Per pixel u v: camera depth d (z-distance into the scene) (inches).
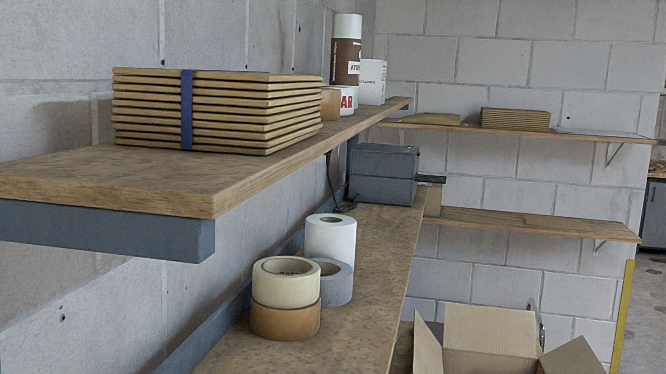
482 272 109.34
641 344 164.06
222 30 36.88
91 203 14.20
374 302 39.85
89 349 25.45
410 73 105.58
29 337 21.57
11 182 14.56
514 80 102.20
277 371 30.13
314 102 25.90
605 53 98.48
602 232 94.50
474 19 101.76
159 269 31.25
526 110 96.66
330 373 30.20
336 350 32.72
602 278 105.14
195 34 33.13
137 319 29.38
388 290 42.18
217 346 32.49
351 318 37.07
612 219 102.96
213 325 32.14
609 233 94.09
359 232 57.10
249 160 18.70
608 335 106.67
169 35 30.13
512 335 61.63
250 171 16.74
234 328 34.83
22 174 14.70
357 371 30.54
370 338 34.41
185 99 19.61
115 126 20.37
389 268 46.97
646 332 172.24
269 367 30.50
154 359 31.59
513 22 100.56
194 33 32.99
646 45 97.04
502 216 102.09
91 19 23.59
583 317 107.21
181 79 19.51
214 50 35.91
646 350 160.48
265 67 45.98
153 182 14.53
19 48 19.83
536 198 104.97
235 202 14.93
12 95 19.98
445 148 106.84
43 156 17.51
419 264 111.52
